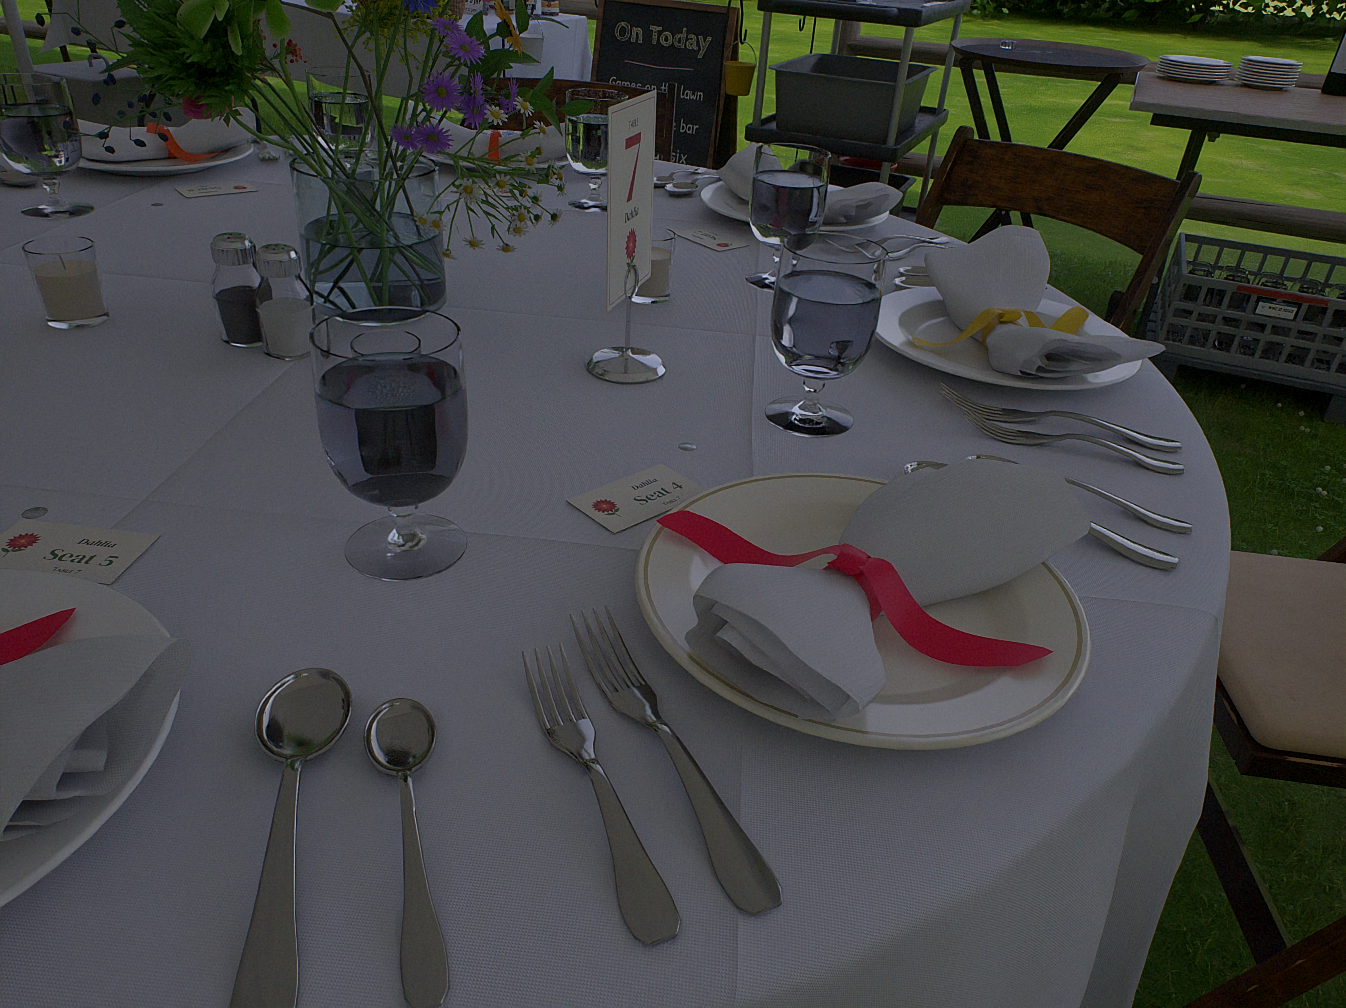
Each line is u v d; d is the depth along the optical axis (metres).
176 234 1.062
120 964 0.350
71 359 0.776
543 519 0.621
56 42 3.728
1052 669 0.494
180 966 0.351
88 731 0.403
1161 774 0.620
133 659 0.397
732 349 0.887
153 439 0.675
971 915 0.417
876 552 0.542
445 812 0.417
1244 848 1.152
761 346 0.898
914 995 0.420
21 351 0.782
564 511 0.631
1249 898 1.104
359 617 0.525
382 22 0.880
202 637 0.503
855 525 0.585
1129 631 0.559
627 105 0.714
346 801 0.419
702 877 0.397
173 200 1.171
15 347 0.788
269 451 0.672
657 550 0.561
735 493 0.623
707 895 0.390
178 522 0.591
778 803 0.433
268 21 0.658
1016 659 0.497
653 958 0.365
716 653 0.483
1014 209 1.809
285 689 0.466
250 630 0.510
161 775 0.425
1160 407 0.837
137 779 0.395
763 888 0.391
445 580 0.558
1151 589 0.598
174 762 0.431
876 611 0.528
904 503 0.574
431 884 0.386
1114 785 0.477
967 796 0.444
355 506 0.619
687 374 0.832
